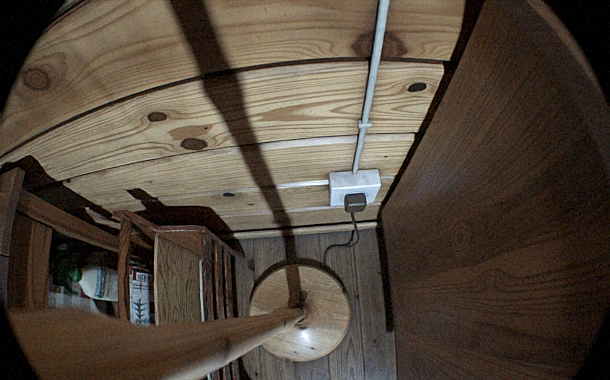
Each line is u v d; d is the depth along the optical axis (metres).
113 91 0.235
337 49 0.231
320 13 0.191
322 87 0.282
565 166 0.111
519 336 0.154
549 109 0.116
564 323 0.107
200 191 0.509
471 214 0.242
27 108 0.202
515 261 0.171
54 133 0.270
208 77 0.260
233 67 0.242
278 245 0.808
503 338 0.176
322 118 0.335
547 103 0.117
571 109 0.096
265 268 0.788
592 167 0.088
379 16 0.186
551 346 0.114
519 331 0.155
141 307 0.515
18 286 0.252
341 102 0.307
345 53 0.236
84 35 0.155
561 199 0.118
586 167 0.093
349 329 0.718
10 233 0.235
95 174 0.402
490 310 0.203
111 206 0.538
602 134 0.071
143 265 0.568
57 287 0.393
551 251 0.129
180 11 0.168
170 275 0.548
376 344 0.698
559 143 0.114
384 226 0.624
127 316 0.363
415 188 0.401
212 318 0.494
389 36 0.214
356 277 0.766
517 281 0.167
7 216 0.231
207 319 0.468
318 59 0.258
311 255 0.793
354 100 0.304
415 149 0.414
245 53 0.227
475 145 0.220
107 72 0.207
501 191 0.188
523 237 0.161
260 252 0.804
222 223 0.708
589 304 0.087
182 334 0.098
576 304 0.099
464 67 0.208
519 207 0.165
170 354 0.078
